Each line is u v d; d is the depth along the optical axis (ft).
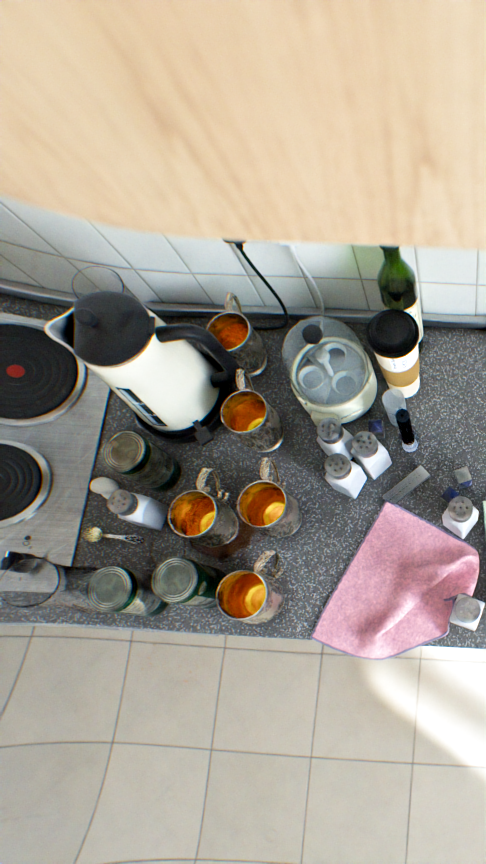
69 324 2.425
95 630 5.658
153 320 2.379
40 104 1.039
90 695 5.511
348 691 5.554
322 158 1.009
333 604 2.807
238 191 1.097
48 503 2.902
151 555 2.862
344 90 0.896
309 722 5.483
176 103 0.964
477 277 2.803
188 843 5.214
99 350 2.325
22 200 1.228
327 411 2.853
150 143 1.035
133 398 2.585
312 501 2.938
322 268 2.789
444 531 2.900
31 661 5.584
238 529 2.891
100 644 5.626
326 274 2.836
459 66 0.852
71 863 5.195
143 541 2.876
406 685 5.572
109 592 2.462
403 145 0.973
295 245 2.484
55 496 2.911
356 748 5.432
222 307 3.117
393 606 2.770
